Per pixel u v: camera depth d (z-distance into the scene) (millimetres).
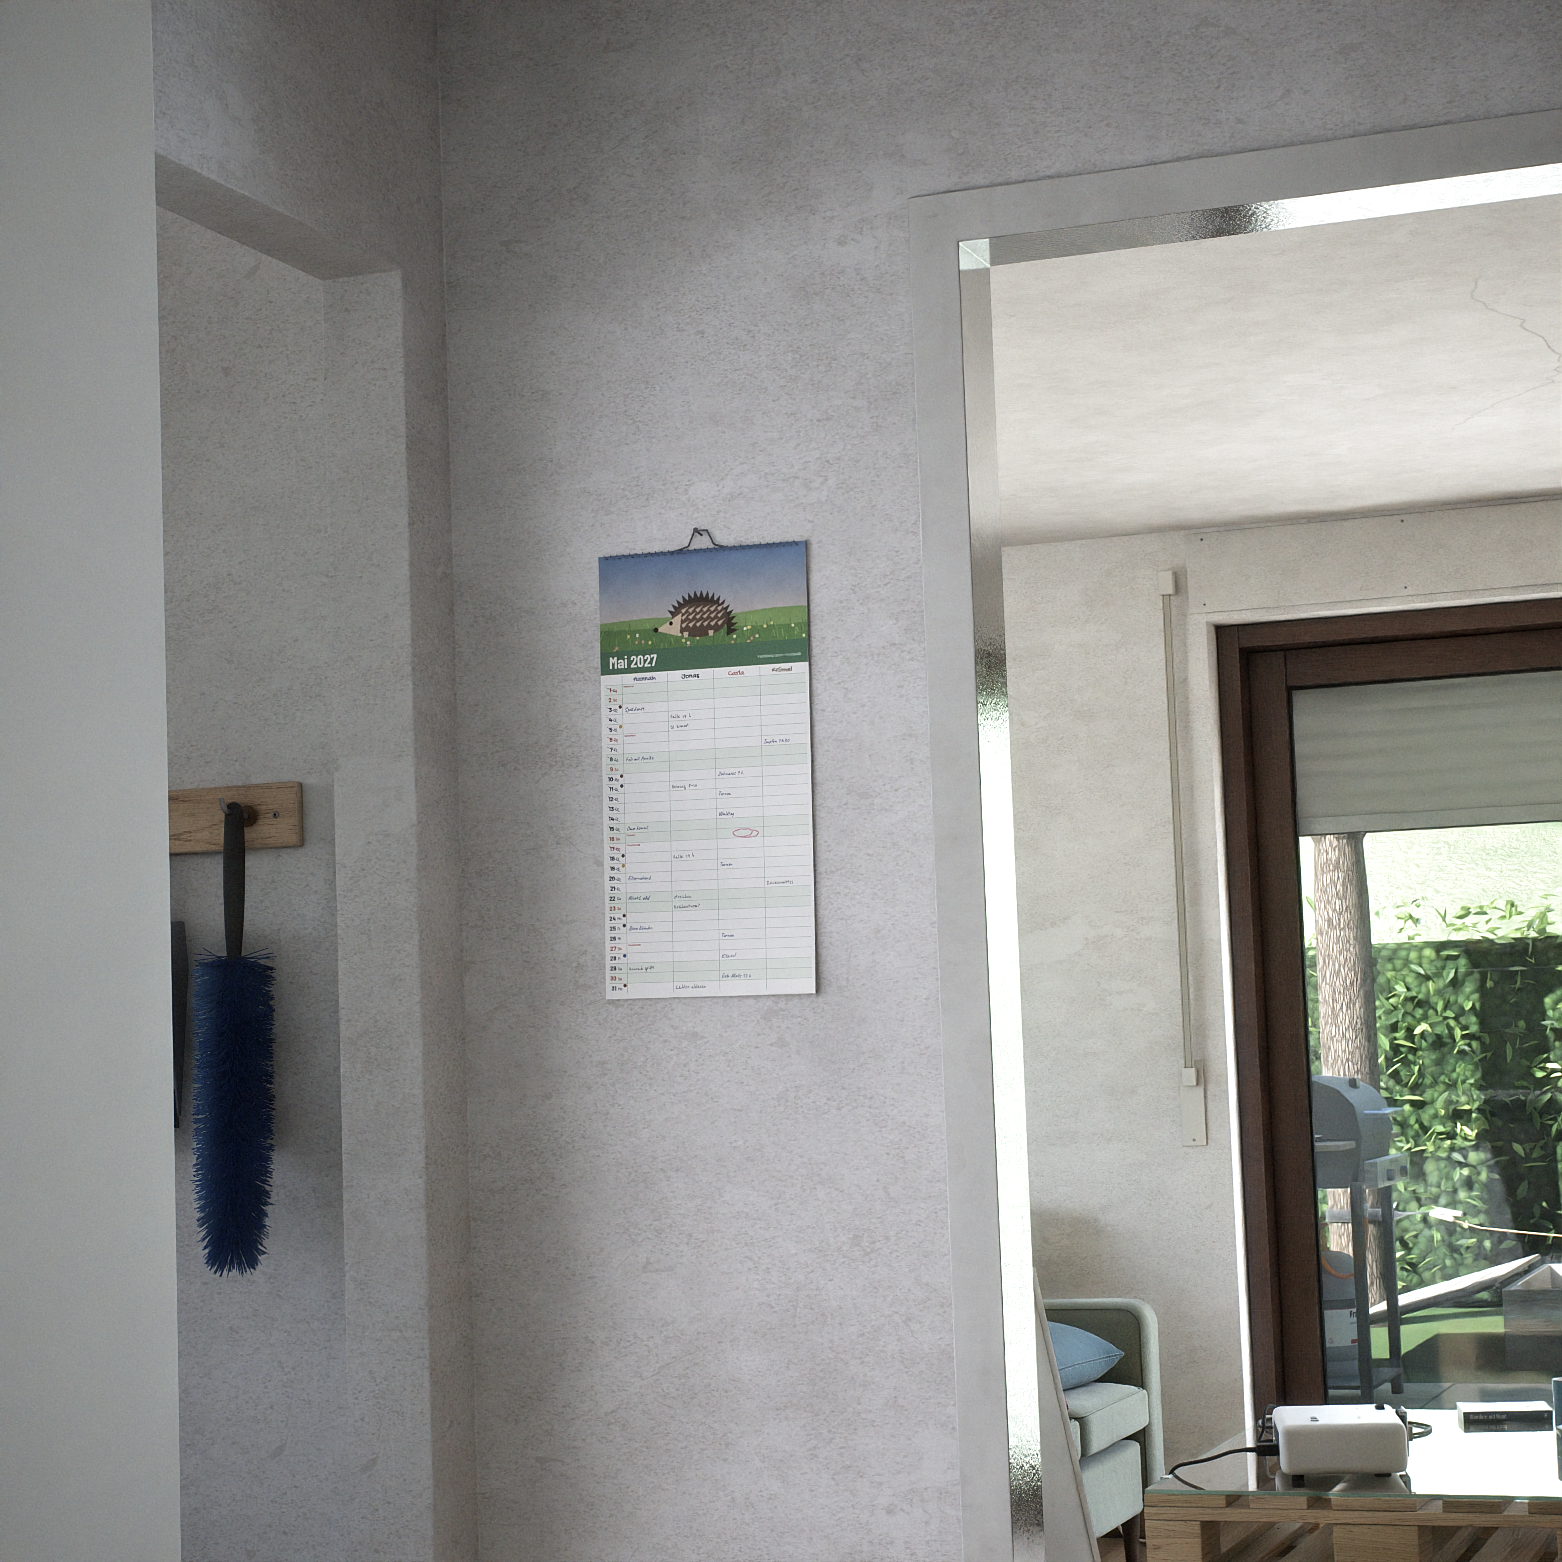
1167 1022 7599
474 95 3353
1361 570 7503
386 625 3233
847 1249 3118
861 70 3200
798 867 3160
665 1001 3204
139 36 1739
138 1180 1662
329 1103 3330
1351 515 7529
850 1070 3130
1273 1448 5530
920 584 3140
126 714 1680
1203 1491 5437
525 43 3336
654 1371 3180
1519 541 7378
